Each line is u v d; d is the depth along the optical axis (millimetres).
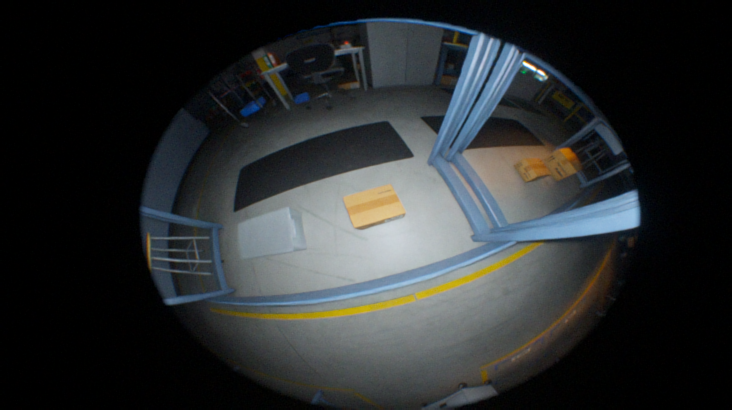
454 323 552
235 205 771
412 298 608
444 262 456
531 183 803
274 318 547
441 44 510
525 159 719
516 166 822
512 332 485
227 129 1284
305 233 715
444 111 1057
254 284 613
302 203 770
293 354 451
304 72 553
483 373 349
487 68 159
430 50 623
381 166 836
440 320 563
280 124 1074
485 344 477
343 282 637
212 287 568
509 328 501
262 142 990
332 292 408
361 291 366
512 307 554
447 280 632
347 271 654
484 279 624
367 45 525
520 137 963
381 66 885
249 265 651
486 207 638
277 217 612
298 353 460
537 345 379
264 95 1771
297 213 699
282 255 676
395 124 973
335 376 393
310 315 571
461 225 717
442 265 426
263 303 337
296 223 662
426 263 662
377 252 683
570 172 635
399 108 1064
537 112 1322
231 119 1466
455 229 711
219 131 1340
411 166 834
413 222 727
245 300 367
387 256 676
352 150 873
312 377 362
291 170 838
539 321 480
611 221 79
